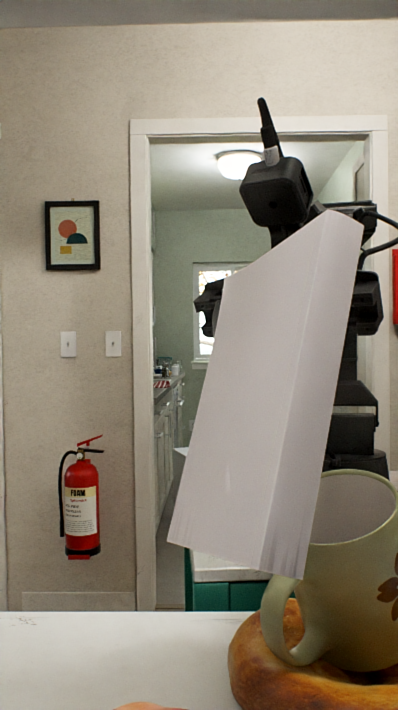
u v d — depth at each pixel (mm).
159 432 3745
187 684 493
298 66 2629
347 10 165
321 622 456
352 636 449
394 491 460
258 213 481
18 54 2650
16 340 2678
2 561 2688
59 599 2689
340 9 165
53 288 2670
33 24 171
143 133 2634
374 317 455
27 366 2680
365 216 758
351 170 4340
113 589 2696
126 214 2657
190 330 6313
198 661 529
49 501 2692
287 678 421
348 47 2623
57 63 2648
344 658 461
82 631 587
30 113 2655
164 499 4049
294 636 518
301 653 451
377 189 2621
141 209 2641
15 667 521
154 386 3899
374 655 453
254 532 287
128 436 2679
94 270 2665
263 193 462
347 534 527
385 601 440
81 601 2687
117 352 2666
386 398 2641
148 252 2657
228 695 476
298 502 285
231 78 2635
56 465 2688
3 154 2661
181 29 2635
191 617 615
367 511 509
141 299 2650
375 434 2645
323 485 512
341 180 4682
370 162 2631
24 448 2688
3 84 2654
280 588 425
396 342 2648
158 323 6317
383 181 2620
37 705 465
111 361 2673
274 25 2627
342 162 4636
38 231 2666
